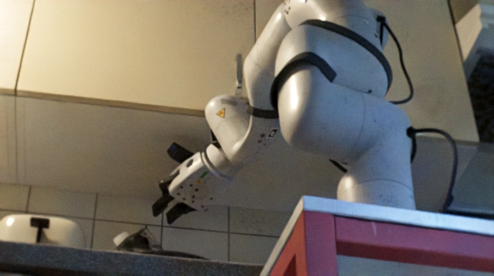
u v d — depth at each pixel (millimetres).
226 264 1237
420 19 2078
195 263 1229
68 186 1971
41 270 1190
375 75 1202
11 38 1804
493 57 2019
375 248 808
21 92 1730
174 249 1938
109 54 1825
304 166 1920
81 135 1832
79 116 1785
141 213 1981
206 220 2001
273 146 1865
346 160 1140
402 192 1060
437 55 2009
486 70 2056
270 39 1501
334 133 1105
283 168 1925
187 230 1975
